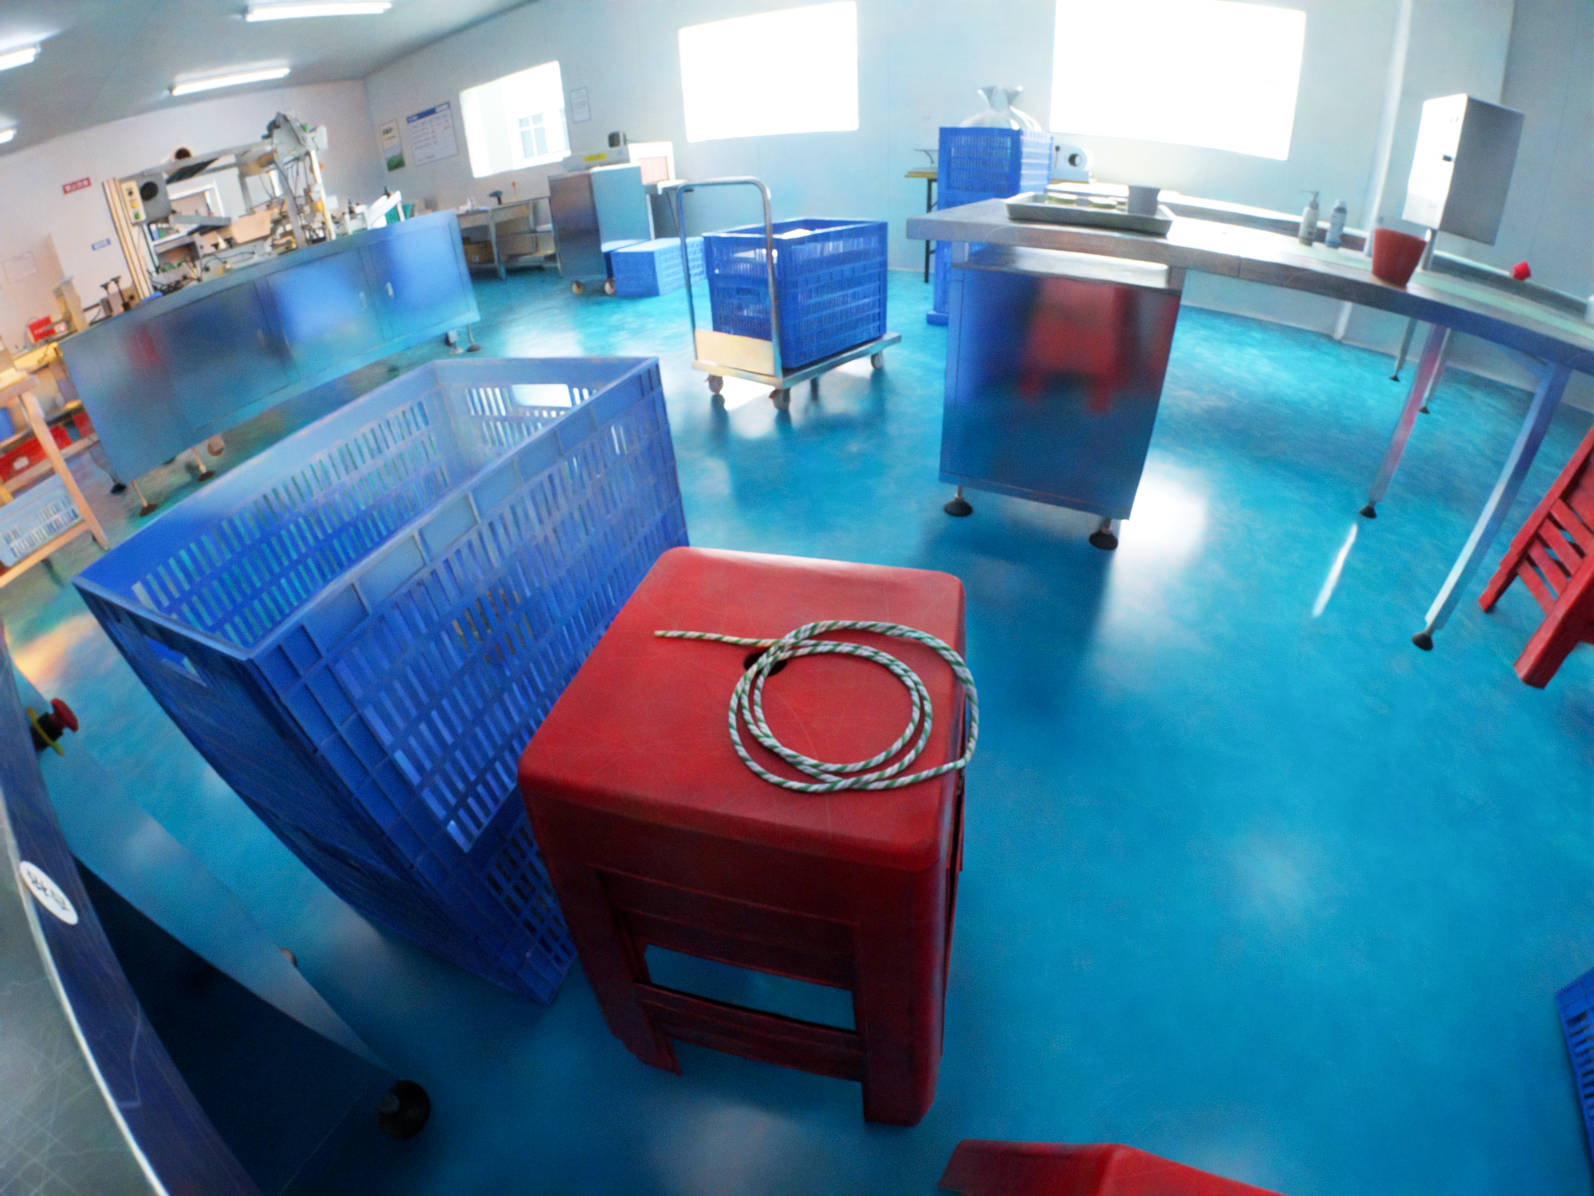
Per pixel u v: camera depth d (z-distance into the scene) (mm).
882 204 4637
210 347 2196
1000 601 1434
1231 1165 551
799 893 375
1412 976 684
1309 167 3174
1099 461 1453
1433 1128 513
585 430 702
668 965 816
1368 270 1044
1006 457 1559
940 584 522
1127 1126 612
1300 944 762
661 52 4522
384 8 3645
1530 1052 540
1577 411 2853
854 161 4517
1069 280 1252
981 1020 741
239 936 531
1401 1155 501
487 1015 744
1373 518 1695
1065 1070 678
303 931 814
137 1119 78
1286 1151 548
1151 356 1263
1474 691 1106
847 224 2506
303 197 2458
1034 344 1368
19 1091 68
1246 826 933
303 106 5330
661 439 863
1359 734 1056
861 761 385
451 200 6397
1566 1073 495
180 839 920
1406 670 1178
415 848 525
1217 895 845
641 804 366
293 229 2477
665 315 3844
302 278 2487
